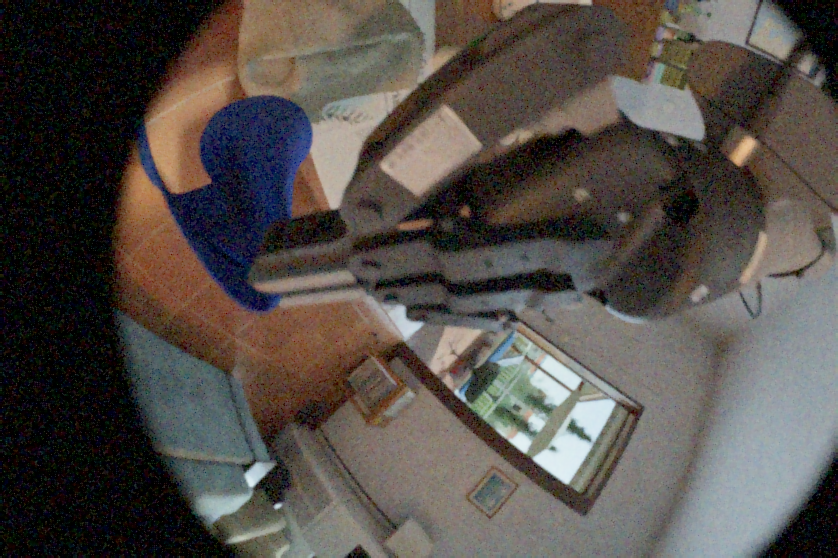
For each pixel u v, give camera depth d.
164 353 0.457
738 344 1.942
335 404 1.824
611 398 2.128
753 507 0.674
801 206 0.069
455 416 1.849
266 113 0.113
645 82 1.288
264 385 1.110
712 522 0.856
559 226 0.056
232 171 0.091
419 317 0.085
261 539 0.756
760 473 0.811
